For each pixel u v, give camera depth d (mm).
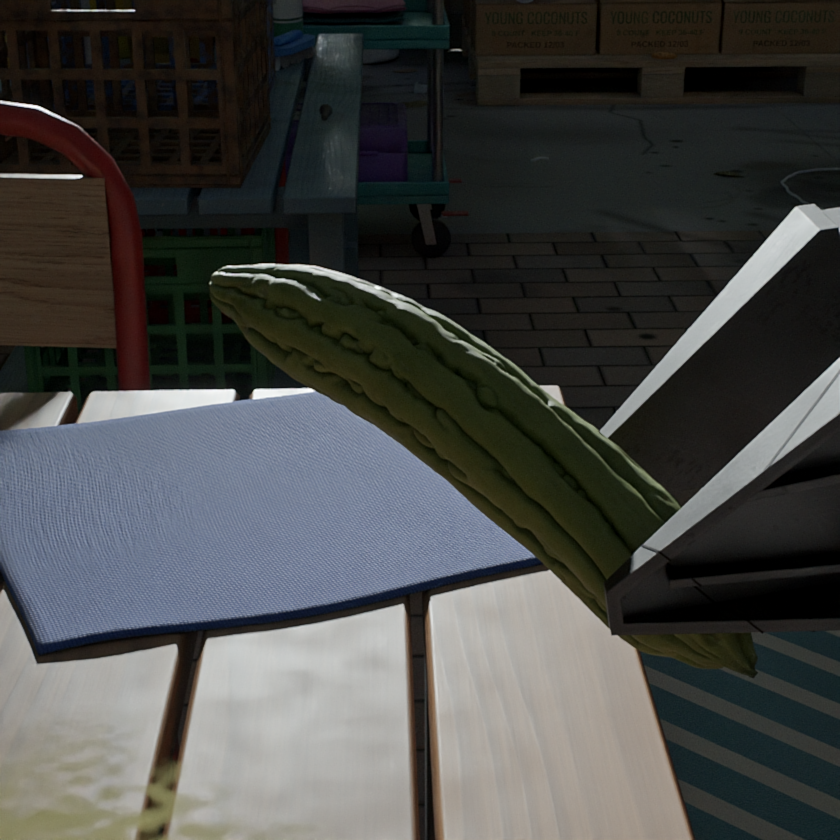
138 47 1876
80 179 1046
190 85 2214
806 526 349
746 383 410
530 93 5245
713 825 1660
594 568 371
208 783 509
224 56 1878
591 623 603
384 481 720
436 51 3365
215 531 674
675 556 351
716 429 414
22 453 748
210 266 2120
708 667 368
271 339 435
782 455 329
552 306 3260
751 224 3837
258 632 597
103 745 528
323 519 684
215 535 670
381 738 532
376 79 5597
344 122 2291
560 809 496
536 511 380
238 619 603
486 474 389
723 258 3574
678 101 5182
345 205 1903
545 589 628
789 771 1748
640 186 4182
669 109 5109
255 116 2112
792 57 5180
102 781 510
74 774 513
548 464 381
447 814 494
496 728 538
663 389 410
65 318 1084
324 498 704
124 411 800
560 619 606
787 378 409
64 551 655
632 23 5189
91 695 557
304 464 738
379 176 3491
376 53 5835
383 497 704
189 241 2106
